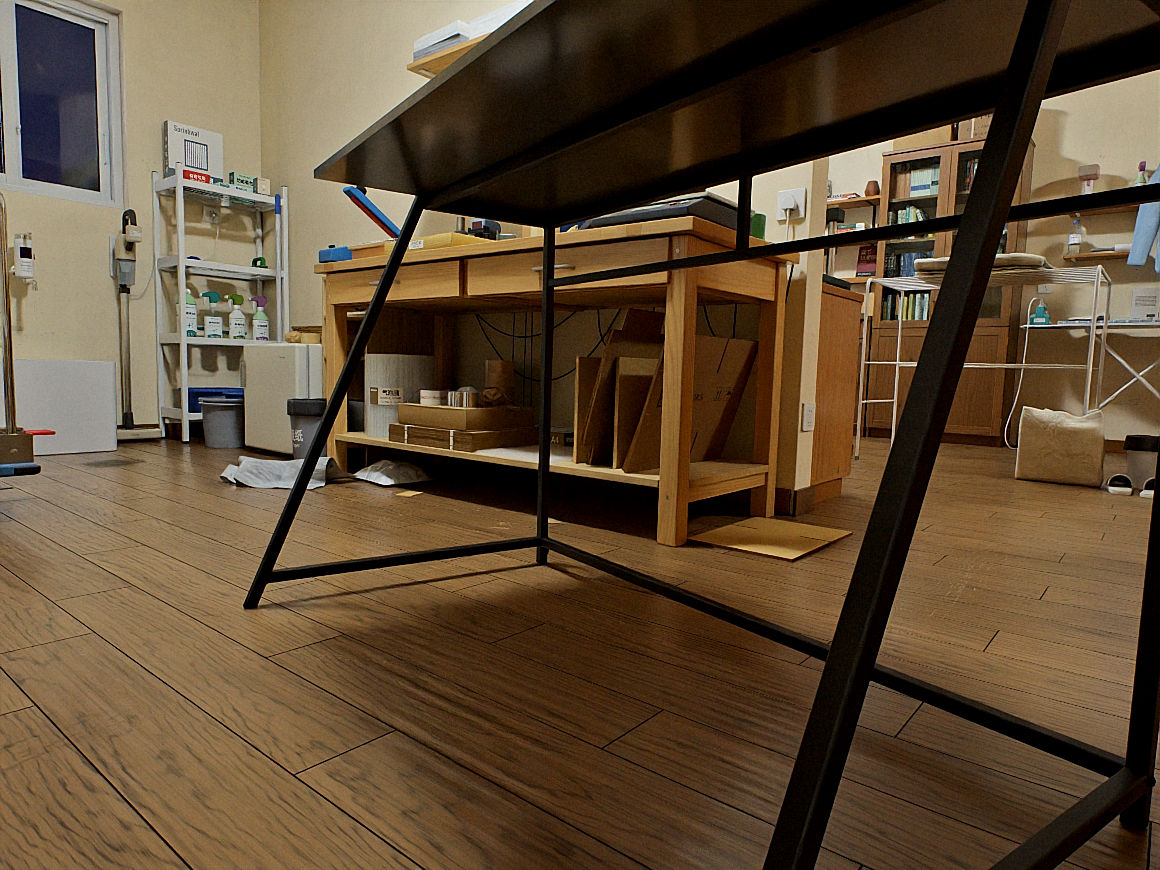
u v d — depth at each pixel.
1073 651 1.152
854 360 2.585
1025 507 2.464
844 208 5.501
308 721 0.858
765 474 2.142
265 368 3.184
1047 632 1.236
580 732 0.850
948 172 4.733
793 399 2.184
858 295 2.540
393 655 1.059
